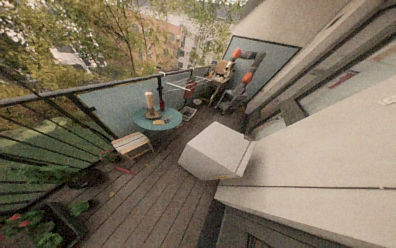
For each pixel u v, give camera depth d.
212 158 0.656
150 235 0.856
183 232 0.901
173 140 1.682
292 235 0.508
